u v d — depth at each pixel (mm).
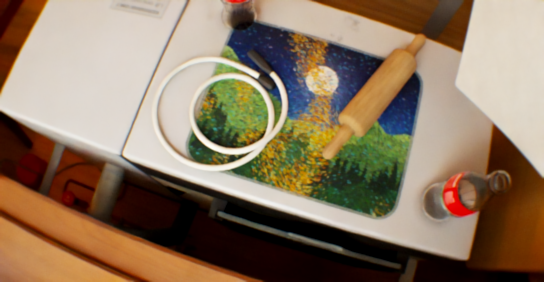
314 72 565
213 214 653
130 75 561
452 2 706
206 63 566
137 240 548
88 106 548
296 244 868
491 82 439
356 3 1356
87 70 562
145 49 571
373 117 513
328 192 523
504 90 414
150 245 547
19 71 562
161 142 531
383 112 552
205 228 1156
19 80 558
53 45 573
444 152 541
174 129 541
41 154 1198
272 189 524
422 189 527
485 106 459
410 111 554
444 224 515
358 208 519
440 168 535
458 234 512
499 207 708
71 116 544
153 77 562
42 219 548
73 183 1177
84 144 575
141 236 747
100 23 583
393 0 1366
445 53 581
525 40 356
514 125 405
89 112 545
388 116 551
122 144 536
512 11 369
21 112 544
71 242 541
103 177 742
